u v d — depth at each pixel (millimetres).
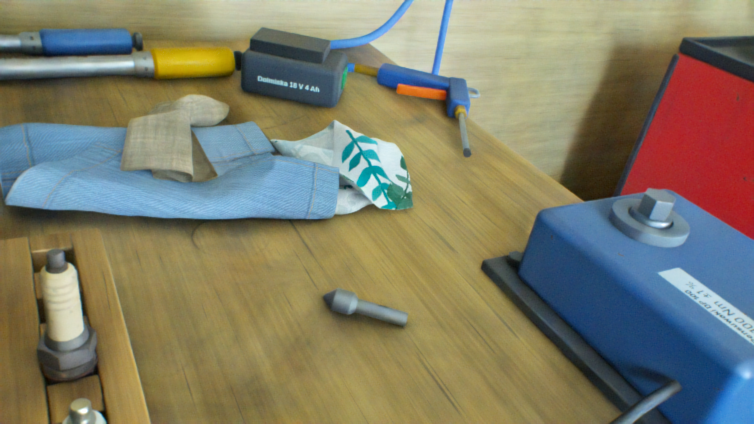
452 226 561
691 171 1025
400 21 1044
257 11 927
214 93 728
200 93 722
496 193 627
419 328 438
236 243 490
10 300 346
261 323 419
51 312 289
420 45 1087
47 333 301
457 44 1122
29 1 795
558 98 1316
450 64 1139
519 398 398
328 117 722
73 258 398
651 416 389
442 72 1140
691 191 1029
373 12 1013
